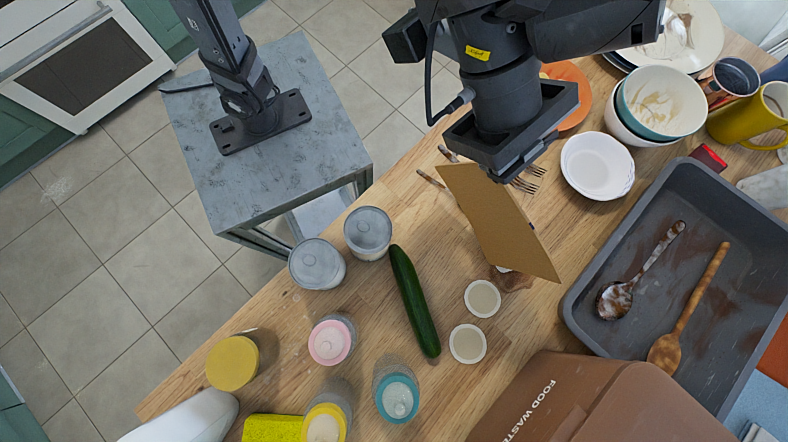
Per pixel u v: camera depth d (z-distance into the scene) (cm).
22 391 128.5
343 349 38.9
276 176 56.3
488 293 52.9
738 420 51.9
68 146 156.4
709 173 52.7
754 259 55.1
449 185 50.2
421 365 50.2
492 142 27.3
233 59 36.3
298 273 43.1
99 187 151.3
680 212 57.5
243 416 47.9
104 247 144.0
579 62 65.8
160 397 48.3
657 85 57.4
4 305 136.8
